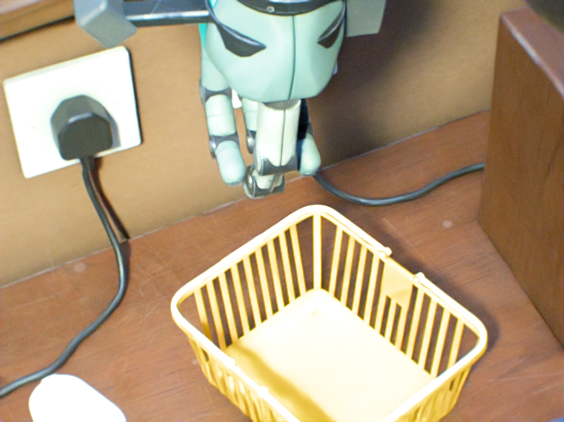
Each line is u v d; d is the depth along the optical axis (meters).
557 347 0.986
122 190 1.047
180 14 0.646
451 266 1.041
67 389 0.967
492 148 0.997
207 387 0.970
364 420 0.943
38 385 0.975
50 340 1.003
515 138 0.954
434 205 1.085
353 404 0.953
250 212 1.086
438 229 1.068
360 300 1.021
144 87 0.990
